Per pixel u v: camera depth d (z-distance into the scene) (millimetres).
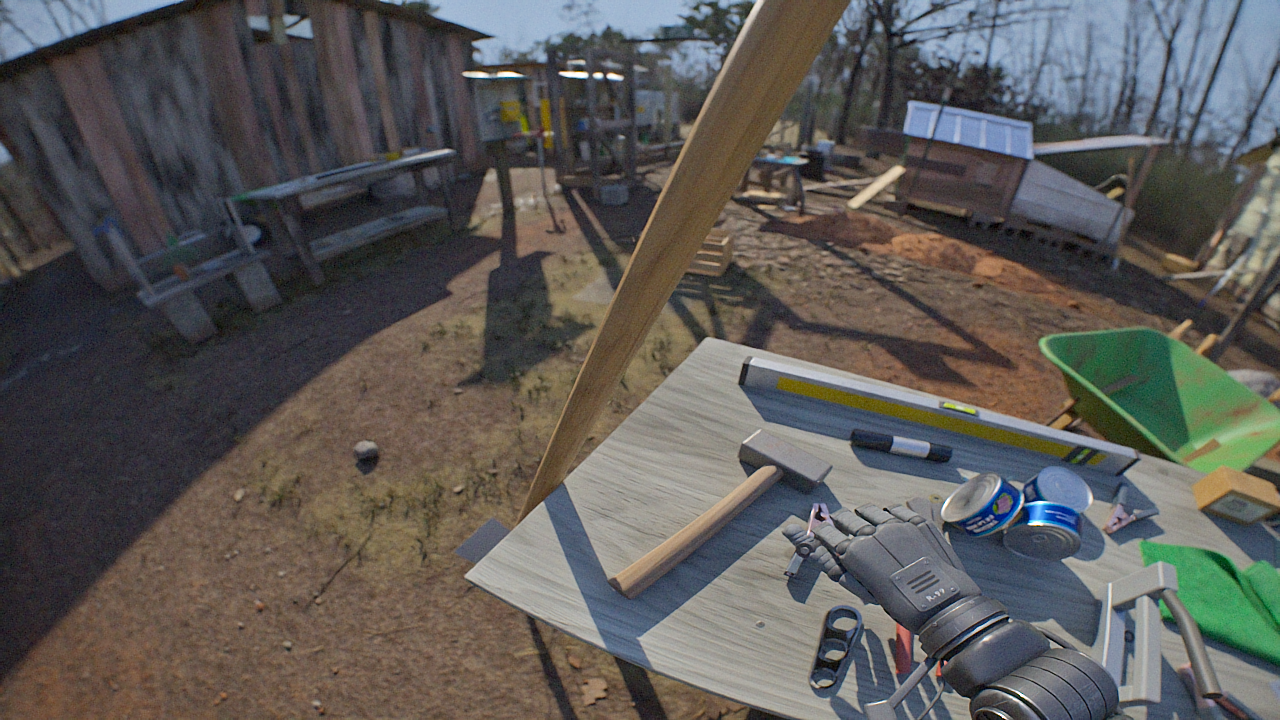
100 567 843
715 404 627
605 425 1571
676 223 195
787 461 486
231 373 1821
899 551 273
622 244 3144
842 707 269
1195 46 6643
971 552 396
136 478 1200
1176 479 432
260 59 3043
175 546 987
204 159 3202
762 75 132
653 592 386
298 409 1609
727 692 293
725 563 413
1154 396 1073
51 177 2009
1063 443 476
